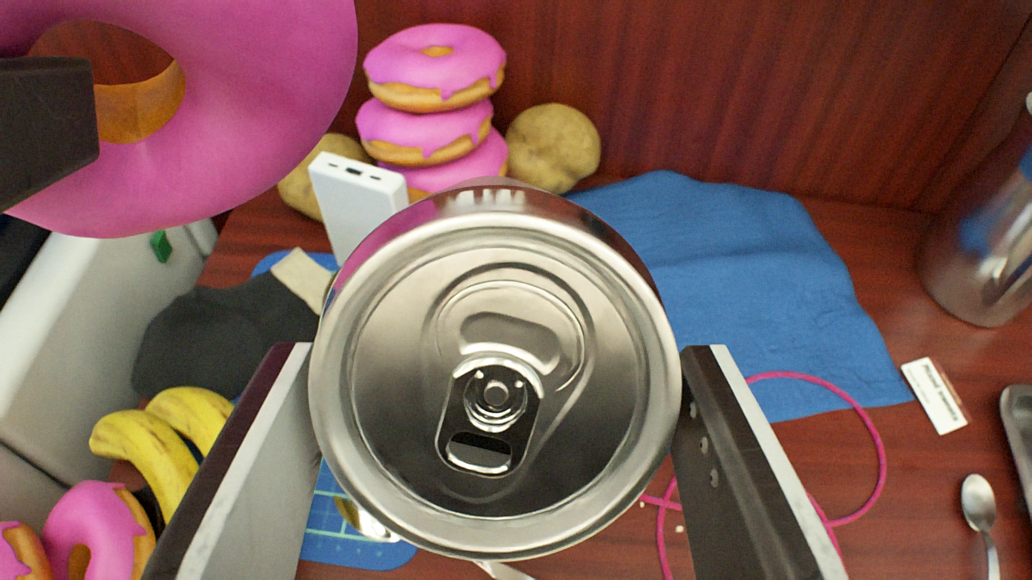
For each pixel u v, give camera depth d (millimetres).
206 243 553
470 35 426
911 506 380
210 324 442
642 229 526
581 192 552
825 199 564
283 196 500
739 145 527
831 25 425
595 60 477
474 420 99
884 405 427
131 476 382
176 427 354
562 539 101
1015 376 442
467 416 99
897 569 354
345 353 98
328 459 96
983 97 450
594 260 92
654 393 99
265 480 86
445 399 99
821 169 536
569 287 97
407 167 433
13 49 85
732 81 477
